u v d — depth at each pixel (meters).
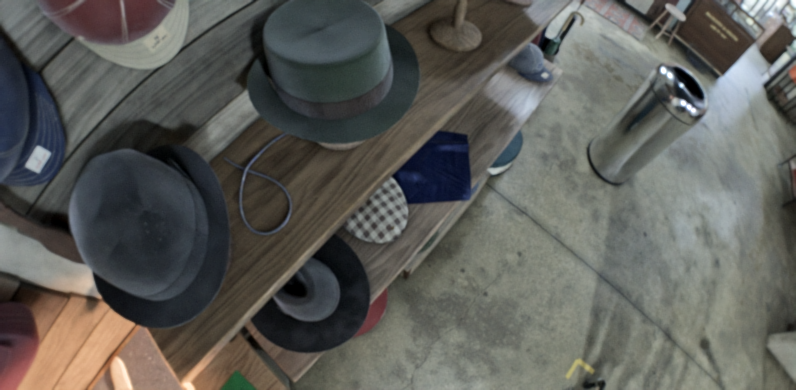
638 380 1.158
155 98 0.339
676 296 1.347
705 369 1.120
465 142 1.020
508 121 1.070
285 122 0.369
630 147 1.372
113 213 0.208
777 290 1.270
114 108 0.292
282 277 0.419
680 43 2.488
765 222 1.546
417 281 1.423
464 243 1.506
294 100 0.362
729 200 1.636
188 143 0.440
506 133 1.046
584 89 2.013
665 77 1.033
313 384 1.199
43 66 0.177
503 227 1.544
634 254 1.472
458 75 0.594
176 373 0.341
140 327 0.531
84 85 0.233
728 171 1.761
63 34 0.175
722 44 2.024
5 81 0.113
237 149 0.512
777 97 2.365
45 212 0.247
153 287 0.250
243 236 0.443
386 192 0.876
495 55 0.628
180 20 0.292
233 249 0.433
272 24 0.347
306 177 0.489
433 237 1.255
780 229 1.511
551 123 1.851
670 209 1.598
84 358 0.406
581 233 1.530
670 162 1.763
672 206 1.607
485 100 1.110
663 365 1.176
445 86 0.579
